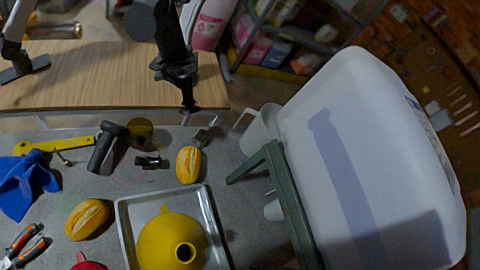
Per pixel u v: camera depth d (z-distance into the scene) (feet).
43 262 0.924
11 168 1.051
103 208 1.282
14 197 0.991
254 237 1.889
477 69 4.198
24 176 0.988
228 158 2.218
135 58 2.139
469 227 4.685
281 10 5.359
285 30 6.136
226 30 7.674
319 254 1.147
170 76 1.274
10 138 1.141
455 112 5.440
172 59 1.103
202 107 2.270
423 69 6.472
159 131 1.978
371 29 8.466
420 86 6.760
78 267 1.014
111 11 5.485
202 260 1.452
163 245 1.223
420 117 0.805
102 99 1.707
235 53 7.099
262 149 1.434
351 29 9.136
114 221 1.381
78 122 3.782
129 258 1.260
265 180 2.304
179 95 2.184
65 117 3.655
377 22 8.088
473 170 4.785
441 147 0.867
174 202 1.700
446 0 4.828
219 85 2.569
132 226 1.428
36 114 1.387
